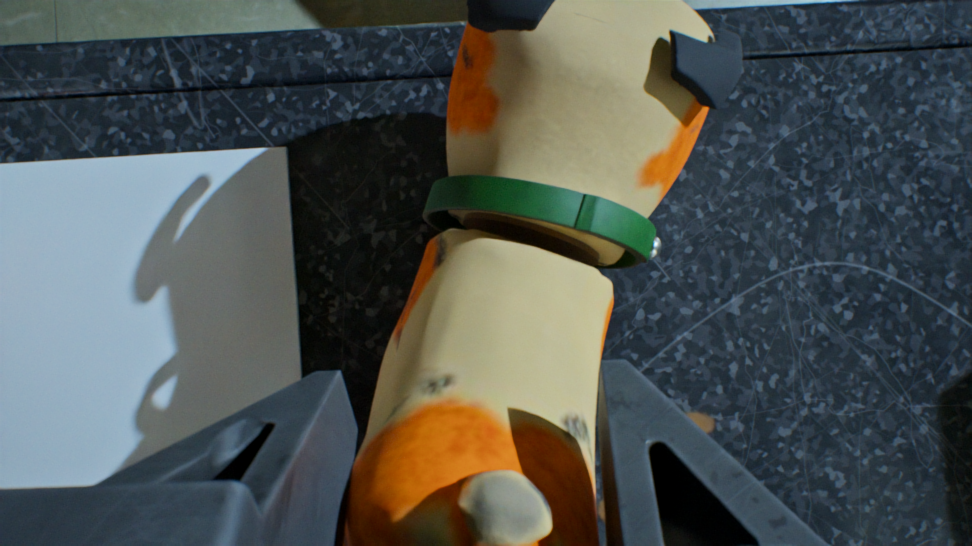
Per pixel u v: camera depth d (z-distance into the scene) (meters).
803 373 0.253
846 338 0.254
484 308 0.162
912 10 0.259
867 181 0.256
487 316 0.160
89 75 0.244
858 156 0.256
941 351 0.256
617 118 0.178
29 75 0.243
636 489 0.112
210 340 0.240
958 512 0.255
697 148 0.253
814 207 0.255
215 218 0.241
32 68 0.243
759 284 0.253
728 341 0.252
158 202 0.241
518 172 0.181
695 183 0.253
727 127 0.254
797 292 0.254
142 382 0.239
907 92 0.258
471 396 0.141
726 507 0.109
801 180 0.255
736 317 0.253
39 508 0.087
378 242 0.247
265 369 0.241
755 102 0.255
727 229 0.253
